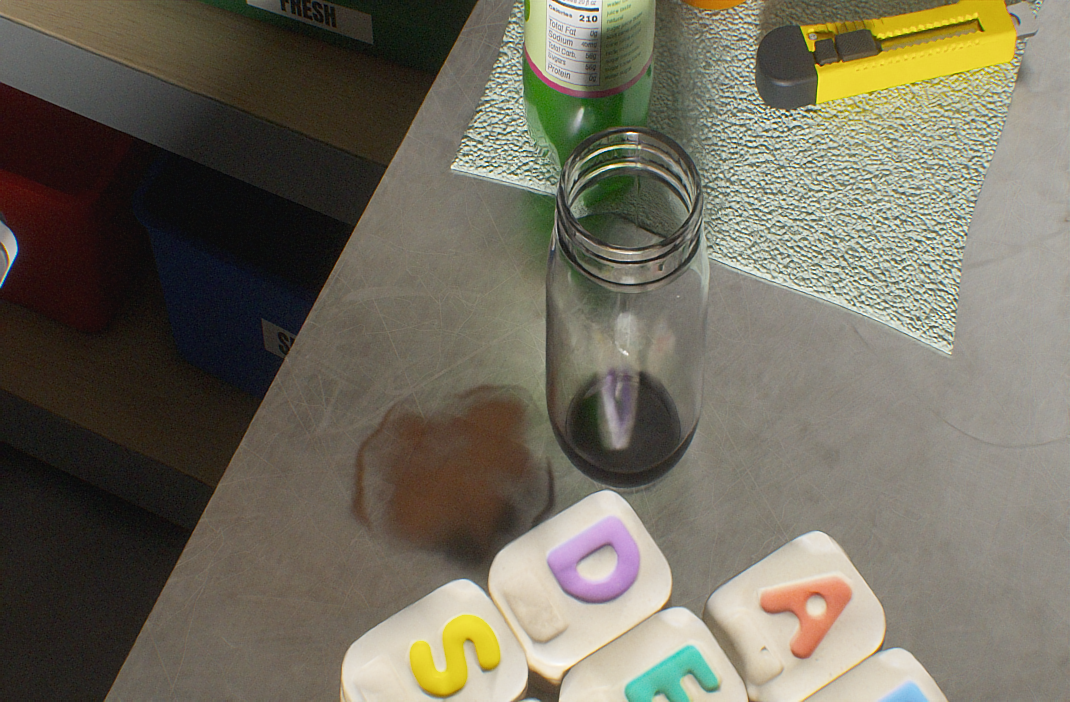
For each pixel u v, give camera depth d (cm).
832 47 142.3
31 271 237.8
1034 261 136.9
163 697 121.0
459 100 143.1
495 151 140.7
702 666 120.2
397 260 136.5
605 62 133.2
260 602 124.1
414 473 128.6
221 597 124.3
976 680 122.0
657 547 123.8
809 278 135.9
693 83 143.9
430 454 129.3
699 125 142.1
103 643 235.2
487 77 144.1
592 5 130.9
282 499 127.6
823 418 130.8
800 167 140.4
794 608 123.2
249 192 246.5
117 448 234.0
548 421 130.5
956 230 137.9
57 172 252.0
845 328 134.2
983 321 134.5
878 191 139.5
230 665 122.1
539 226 137.9
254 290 225.8
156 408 236.1
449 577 125.1
